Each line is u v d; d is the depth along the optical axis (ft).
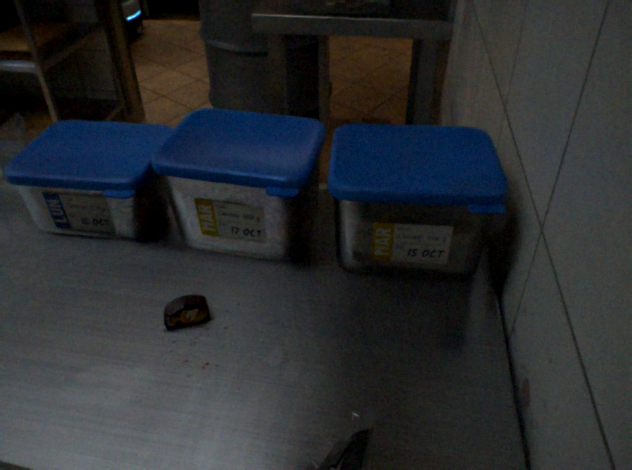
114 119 9.022
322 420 1.238
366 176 1.466
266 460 1.164
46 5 8.041
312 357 1.382
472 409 1.254
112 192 1.618
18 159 1.740
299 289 1.583
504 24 1.876
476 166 1.495
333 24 3.788
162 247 1.754
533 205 1.332
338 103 9.770
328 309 1.516
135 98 9.051
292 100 7.115
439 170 1.483
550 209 1.192
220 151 1.594
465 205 1.392
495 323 1.464
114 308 1.538
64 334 1.463
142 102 9.306
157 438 1.211
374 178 1.457
